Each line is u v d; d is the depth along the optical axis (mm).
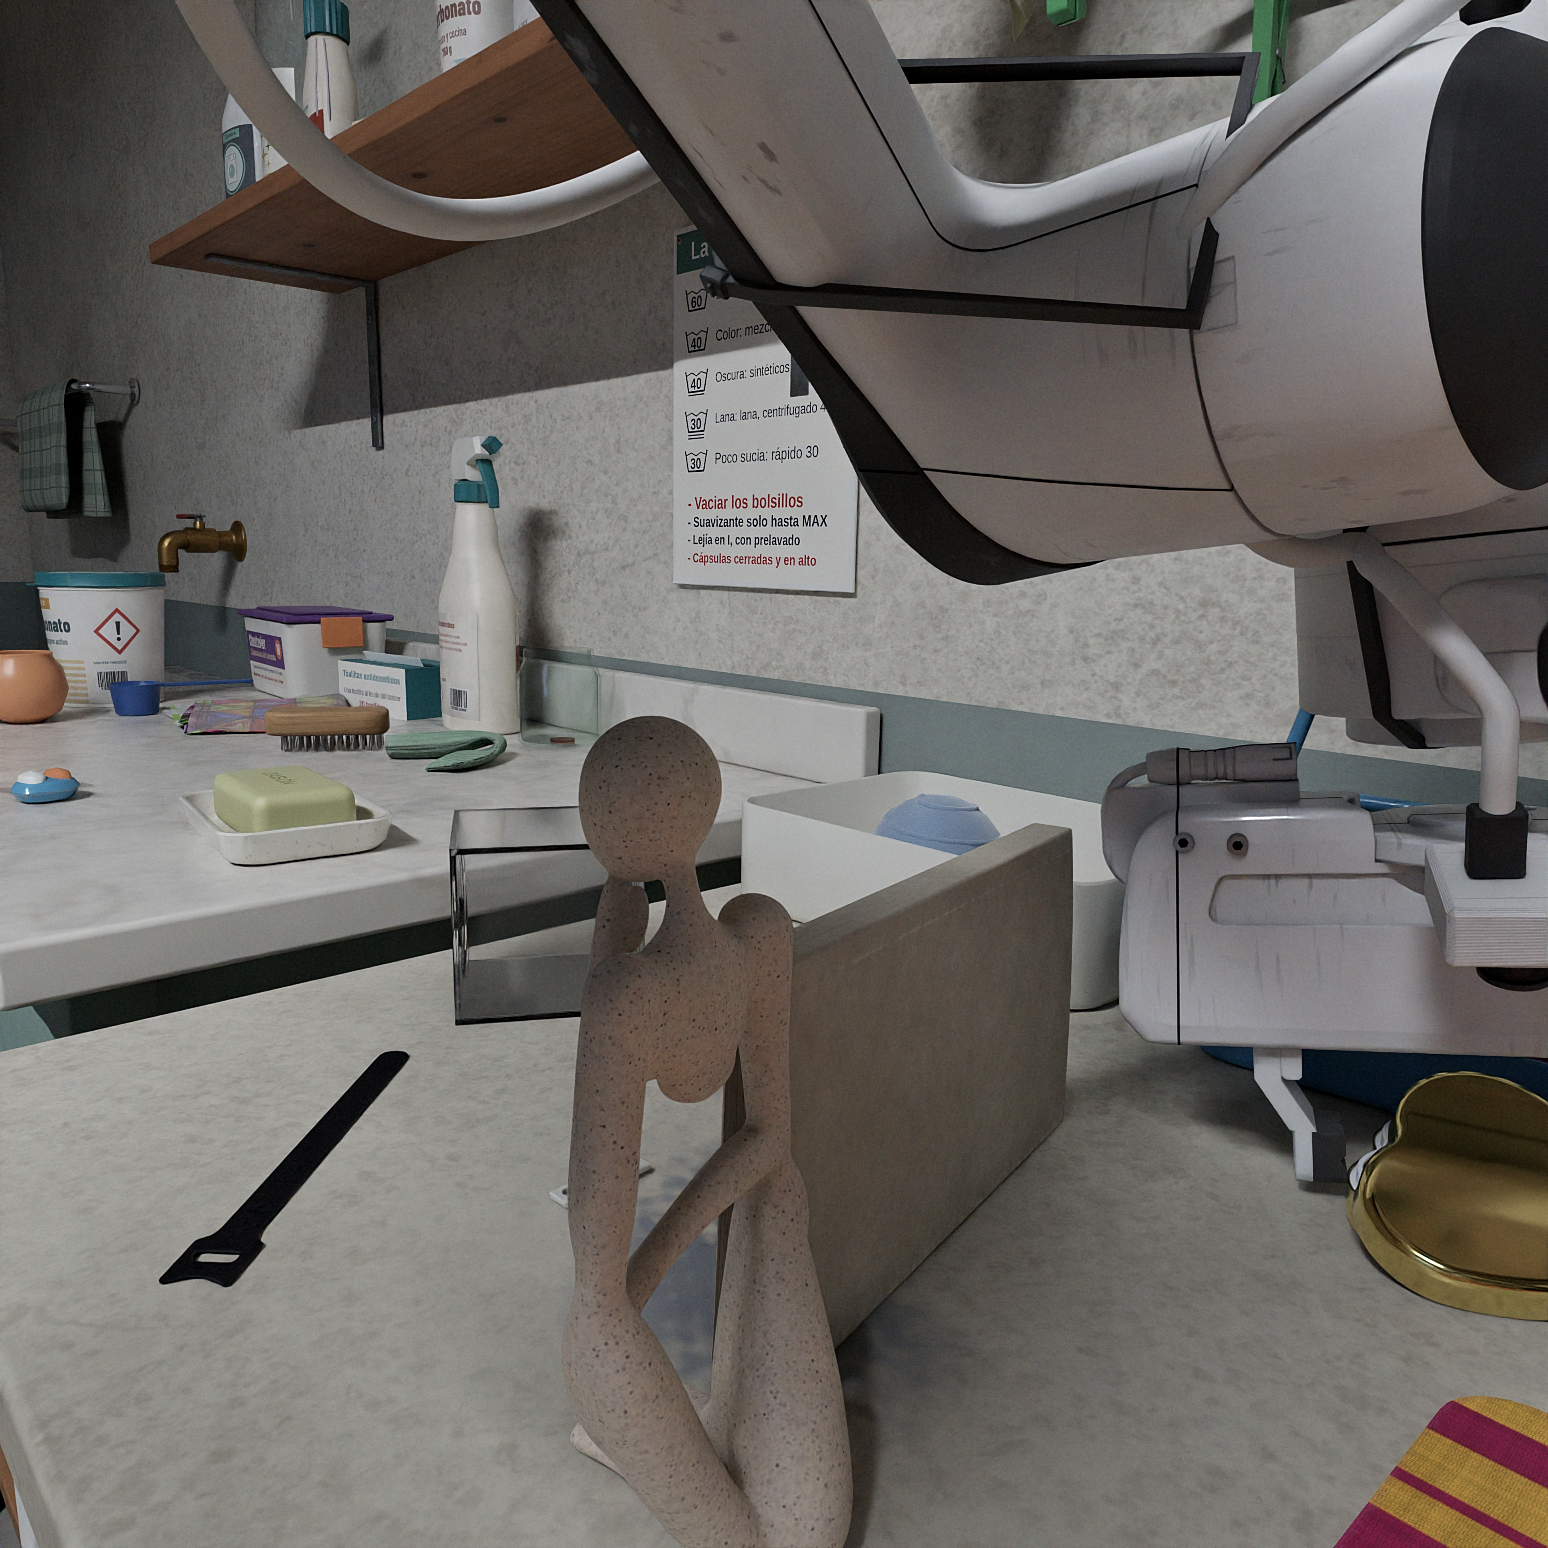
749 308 897
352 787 833
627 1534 242
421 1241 343
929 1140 330
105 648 1193
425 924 670
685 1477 210
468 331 1212
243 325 1651
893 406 292
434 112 815
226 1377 285
